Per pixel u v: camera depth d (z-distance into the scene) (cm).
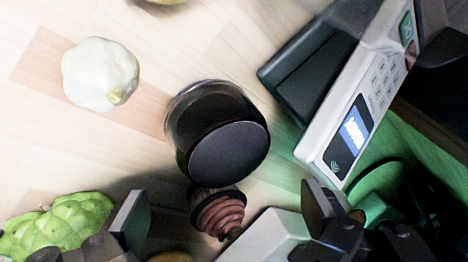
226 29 22.9
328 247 10.0
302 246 41.5
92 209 25.7
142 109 24.2
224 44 23.6
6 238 24.4
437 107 32.0
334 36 26.0
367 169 49.1
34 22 17.4
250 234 42.7
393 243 10.7
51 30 18.0
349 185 50.5
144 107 24.2
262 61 26.3
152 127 25.8
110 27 19.3
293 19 24.9
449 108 31.3
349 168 26.1
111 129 24.2
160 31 20.8
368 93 23.6
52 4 17.2
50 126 21.8
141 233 14.8
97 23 18.9
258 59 26.0
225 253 44.6
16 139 21.4
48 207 25.8
